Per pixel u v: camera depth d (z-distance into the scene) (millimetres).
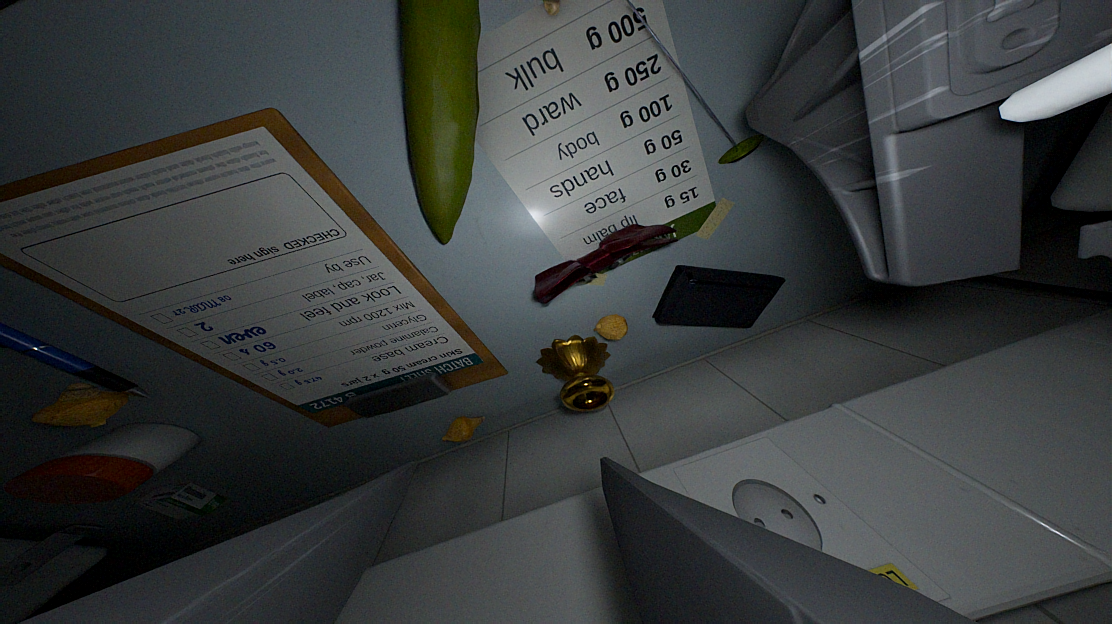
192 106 119
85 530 271
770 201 197
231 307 167
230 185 133
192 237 143
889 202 52
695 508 51
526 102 139
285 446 256
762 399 217
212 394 208
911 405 150
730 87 151
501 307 208
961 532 105
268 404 223
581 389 185
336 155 138
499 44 125
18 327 157
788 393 213
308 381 210
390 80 125
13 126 113
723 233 205
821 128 75
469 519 218
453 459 290
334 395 223
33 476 166
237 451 248
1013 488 110
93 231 134
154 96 116
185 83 115
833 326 258
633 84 142
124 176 124
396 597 161
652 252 204
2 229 128
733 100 155
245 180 133
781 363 241
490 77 131
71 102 112
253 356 189
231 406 218
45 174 120
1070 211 260
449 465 284
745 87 152
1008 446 121
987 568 96
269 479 280
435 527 223
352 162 141
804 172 188
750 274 212
